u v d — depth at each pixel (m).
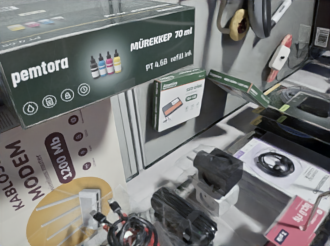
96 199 0.377
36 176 0.295
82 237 0.390
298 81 0.890
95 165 0.349
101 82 0.177
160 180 0.554
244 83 0.484
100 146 0.342
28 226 0.314
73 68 0.159
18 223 0.303
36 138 0.277
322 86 0.853
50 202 0.323
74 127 0.303
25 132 0.266
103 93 0.181
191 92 0.494
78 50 0.157
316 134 0.444
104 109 0.322
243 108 0.769
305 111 0.461
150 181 0.553
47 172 0.303
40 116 0.158
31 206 0.306
